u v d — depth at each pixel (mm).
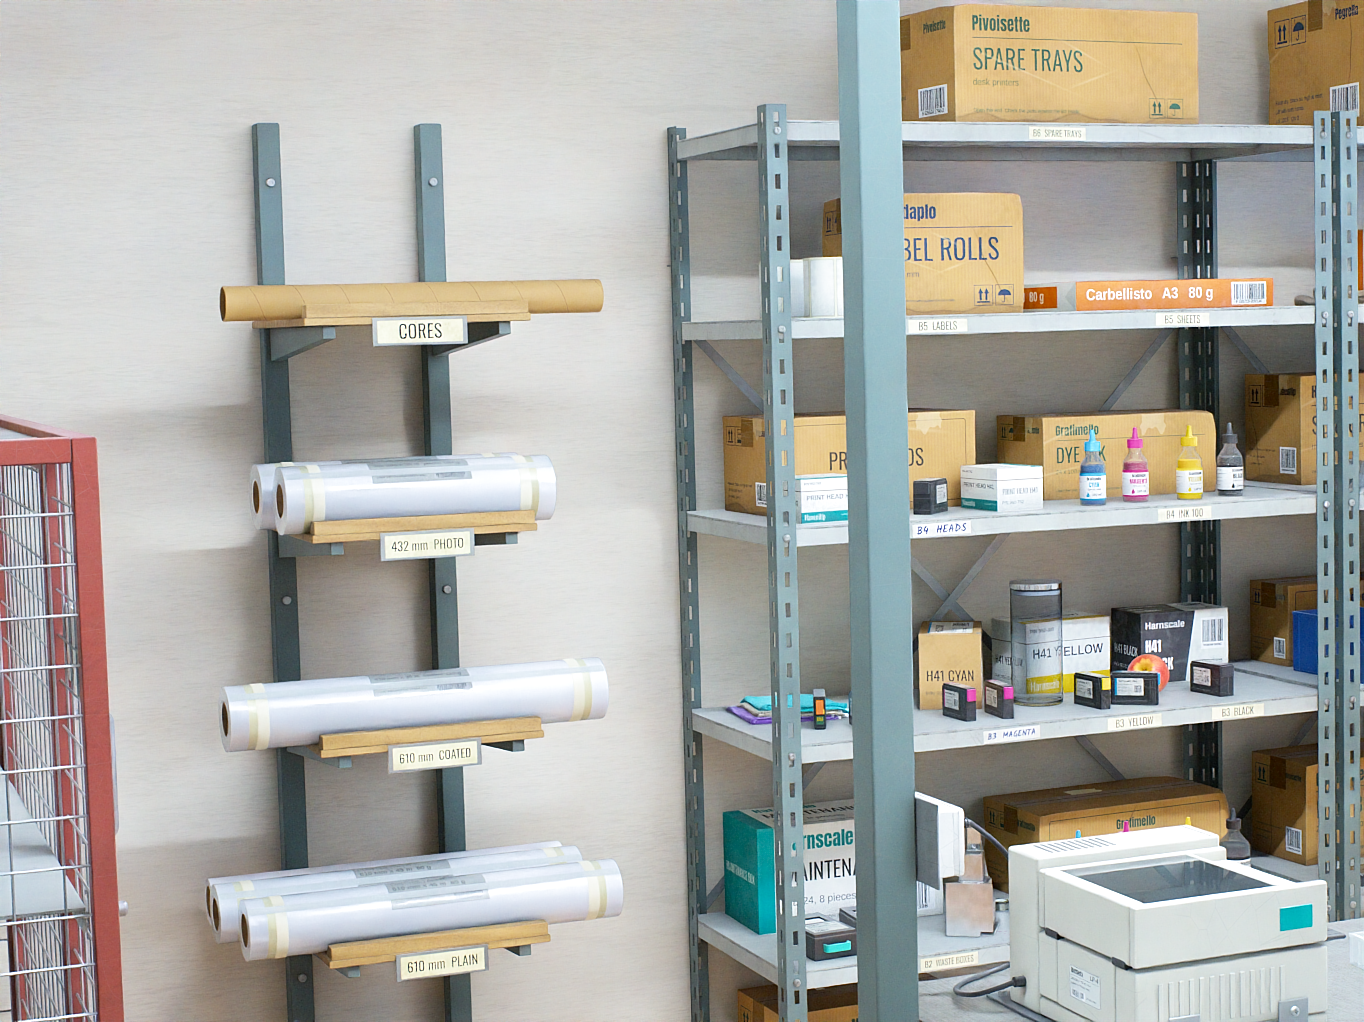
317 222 4007
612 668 4253
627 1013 4305
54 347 3860
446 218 4090
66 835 2580
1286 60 4542
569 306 3784
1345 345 4230
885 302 2413
